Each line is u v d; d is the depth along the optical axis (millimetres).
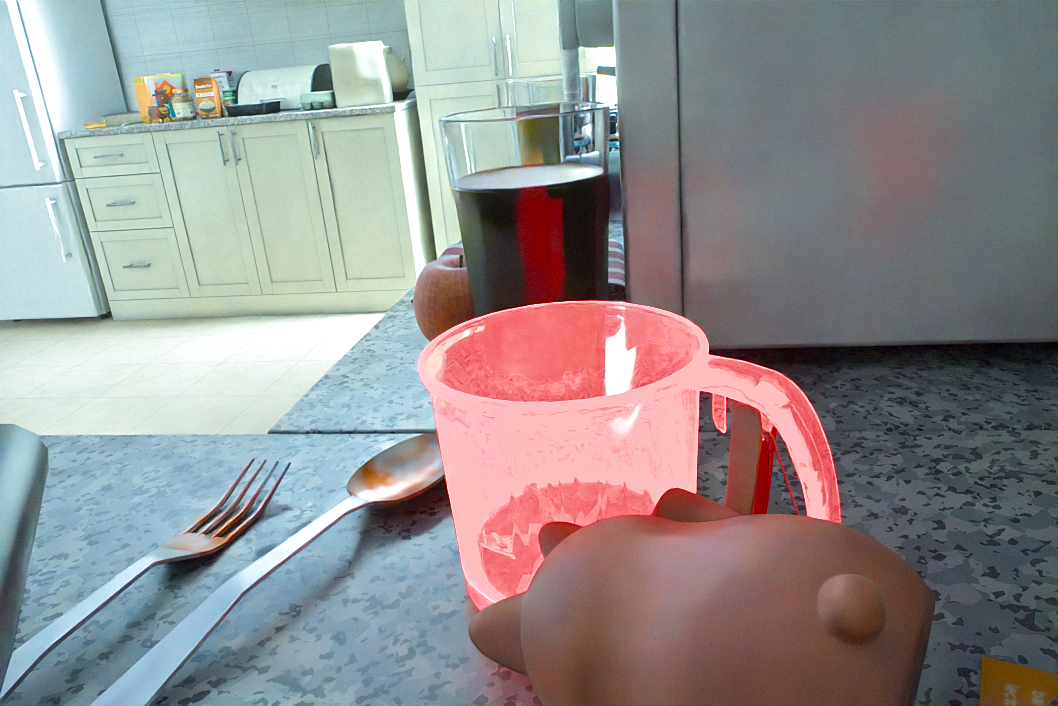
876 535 296
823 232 414
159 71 4049
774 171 407
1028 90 376
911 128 390
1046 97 376
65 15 3698
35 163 3556
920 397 399
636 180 420
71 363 3368
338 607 283
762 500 251
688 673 162
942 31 373
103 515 357
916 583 174
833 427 378
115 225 3742
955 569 274
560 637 186
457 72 3394
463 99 3438
